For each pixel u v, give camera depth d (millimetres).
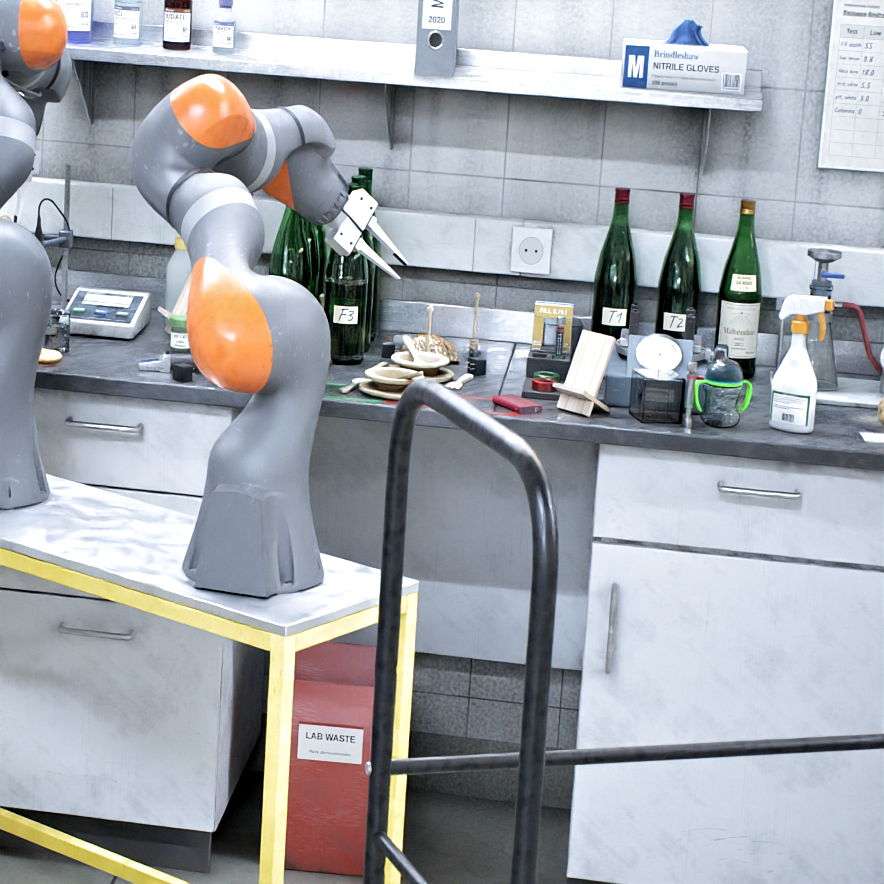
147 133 4568
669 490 4915
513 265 5482
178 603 4324
